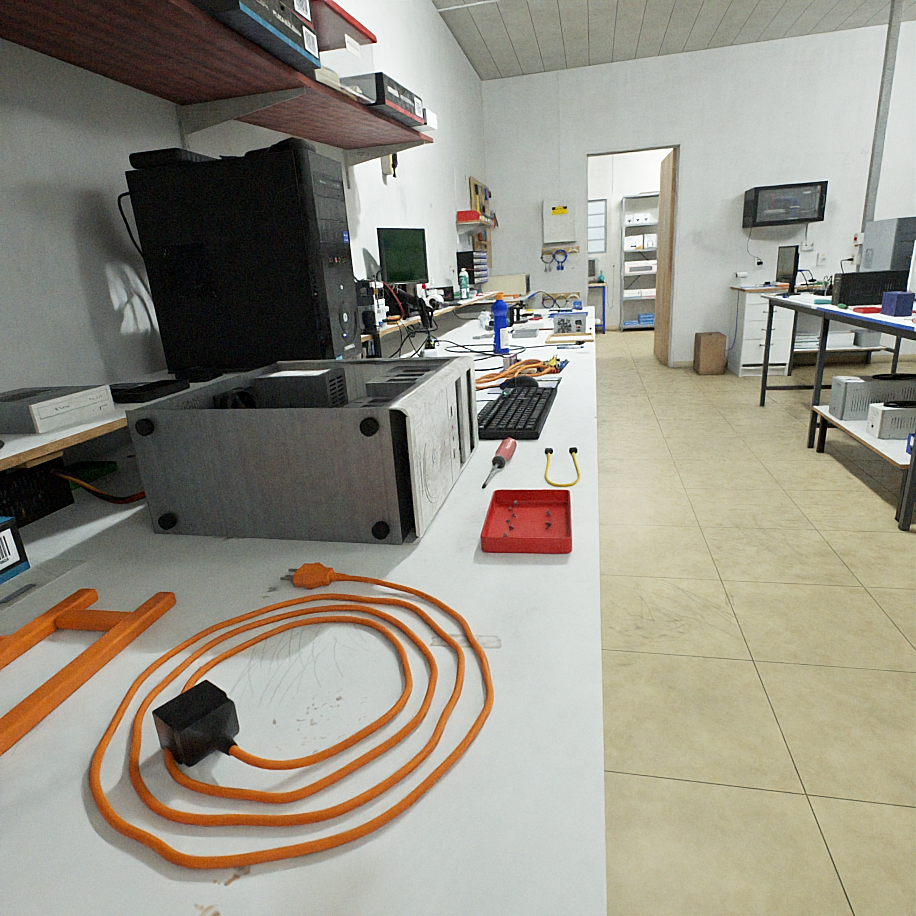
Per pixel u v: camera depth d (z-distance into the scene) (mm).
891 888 1046
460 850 348
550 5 4012
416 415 715
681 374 5648
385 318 2080
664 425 3998
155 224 1190
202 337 1249
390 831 363
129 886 340
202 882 340
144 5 950
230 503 783
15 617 639
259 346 1227
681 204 5509
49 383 1145
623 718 1479
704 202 5464
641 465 3263
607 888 1081
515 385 1602
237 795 391
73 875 349
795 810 1205
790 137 5162
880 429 2597
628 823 1203
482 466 1020
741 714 1465
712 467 3158
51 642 588
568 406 1400
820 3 4279
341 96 1589
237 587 670
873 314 2576
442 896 323
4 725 454
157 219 1186
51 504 957
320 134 2066
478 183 5026
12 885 346
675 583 2070
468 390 1078
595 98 5387
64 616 605
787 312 5095
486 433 1170
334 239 1207
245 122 1754
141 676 517
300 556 735
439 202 4044
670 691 1560
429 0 3774
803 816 1191
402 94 1911
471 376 1037
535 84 5455
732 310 5640
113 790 407
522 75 5454
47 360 1140
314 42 1312
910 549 2184
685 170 5415
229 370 1292
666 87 5242
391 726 448
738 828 1176
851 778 1268
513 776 397
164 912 325
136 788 401
